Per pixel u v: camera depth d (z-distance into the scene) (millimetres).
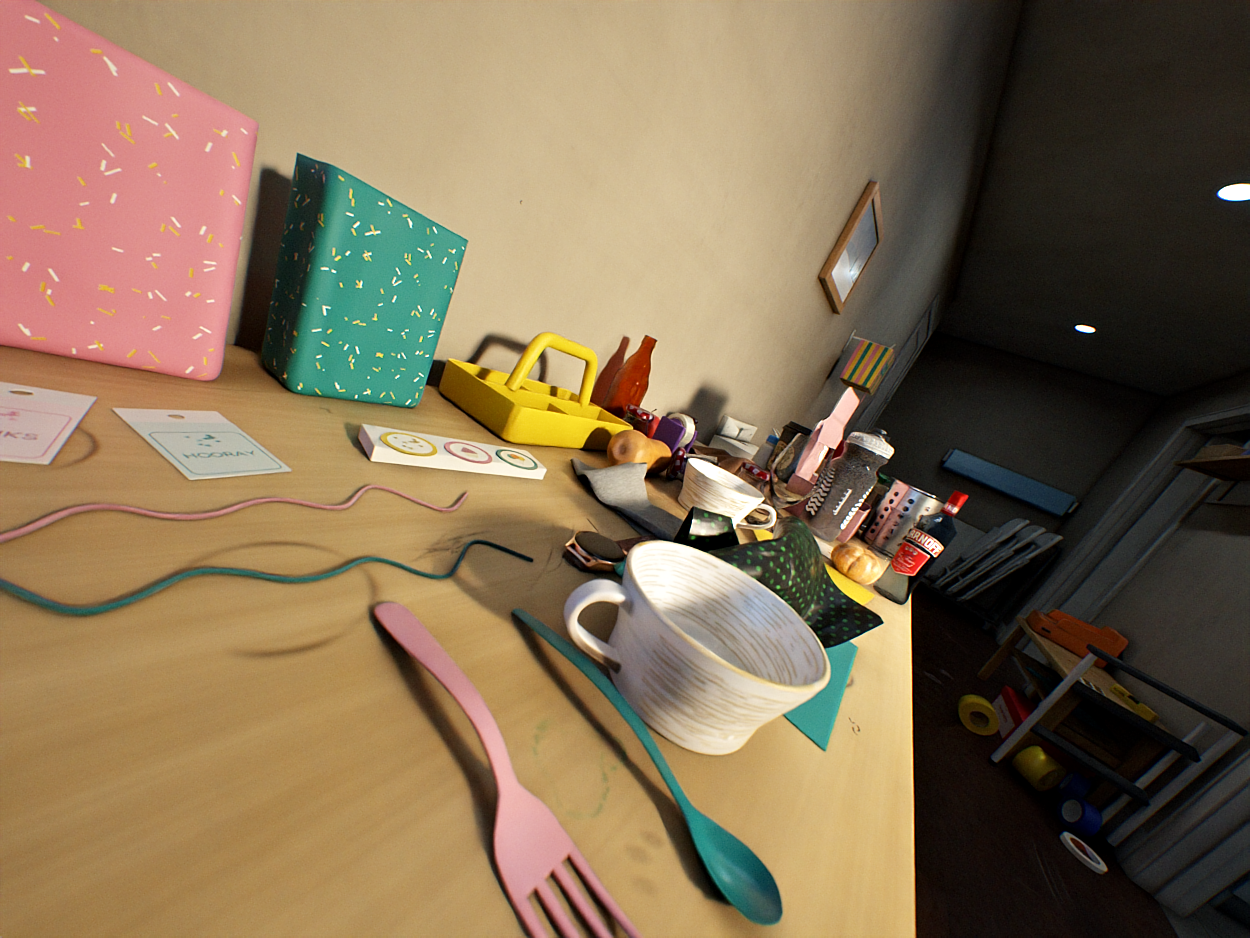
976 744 1839
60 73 205
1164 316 2606
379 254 336
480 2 400
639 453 509
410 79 392
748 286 1025
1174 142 1606
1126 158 1750
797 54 745
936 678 2320
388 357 381
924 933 952
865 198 1223
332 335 338
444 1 382
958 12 1099
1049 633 2260
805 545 328
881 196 1343
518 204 522
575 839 130
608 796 147
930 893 1054
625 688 190
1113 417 3784
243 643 142
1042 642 2138
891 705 290
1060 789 1747
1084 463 3884
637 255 709
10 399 198
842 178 1095
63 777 97
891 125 1146
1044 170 1982
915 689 2082
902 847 182
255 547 181
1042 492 3964
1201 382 3141
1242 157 1550
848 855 167
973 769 1649
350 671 149
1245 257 1949
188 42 297
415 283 368
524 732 156
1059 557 3558
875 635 399
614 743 168
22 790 93
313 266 310
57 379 229
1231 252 1957
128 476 187
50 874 84
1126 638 2205
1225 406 2725
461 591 211
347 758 124
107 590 139
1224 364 2803
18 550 139
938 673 2398
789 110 806
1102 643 2139
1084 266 2495
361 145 390
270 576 169
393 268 348
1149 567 2399
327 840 106
